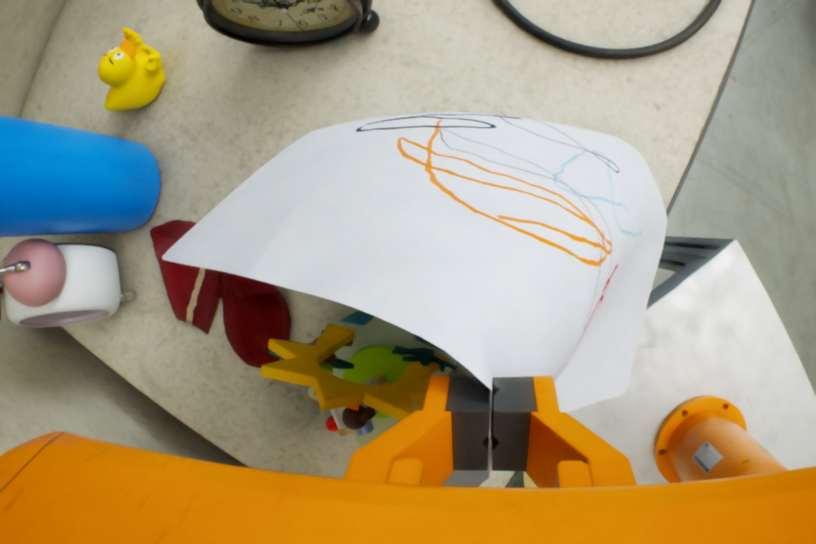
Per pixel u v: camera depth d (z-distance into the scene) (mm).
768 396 472
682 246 614
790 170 1037
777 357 465
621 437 514
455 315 109
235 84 370
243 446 411
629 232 231
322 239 148
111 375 511
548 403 98
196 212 391
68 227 308
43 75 415
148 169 370
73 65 404
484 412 98
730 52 290
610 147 241
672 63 302
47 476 67
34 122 263
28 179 246
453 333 105
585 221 181
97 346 435
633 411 508
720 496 56
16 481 64
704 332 482
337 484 69
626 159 246
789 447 471
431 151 193
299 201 184
